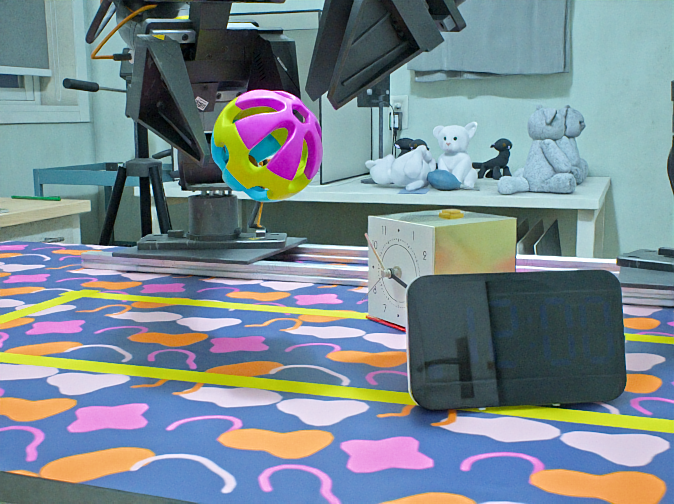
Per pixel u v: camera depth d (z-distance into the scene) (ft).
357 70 2.014
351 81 2.017
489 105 9.387
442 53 9.114
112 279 3.415
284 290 3.181
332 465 1.607
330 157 8.445
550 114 7.187
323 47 2.188
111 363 2.269
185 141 2.139
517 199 7.014
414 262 2.489
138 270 3.566
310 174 2.065
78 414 1.890
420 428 1.790
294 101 2.035
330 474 1.567
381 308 2.653
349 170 9.017
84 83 5.961
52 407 1.937
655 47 8.744
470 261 2.499
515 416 1.858
